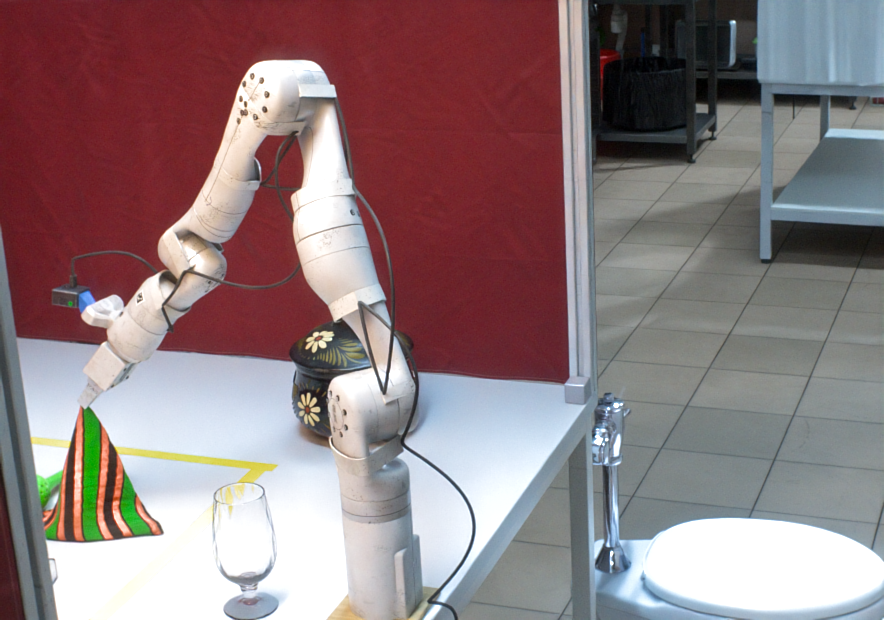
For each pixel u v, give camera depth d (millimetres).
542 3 2663
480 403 2804
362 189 2887
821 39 5870
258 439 2703
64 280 3187
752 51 9510
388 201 2882
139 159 3029
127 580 2248
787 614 2948
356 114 2844
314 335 2650
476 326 2890
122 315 2303
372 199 2887
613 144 8293
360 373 2023
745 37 9499
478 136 2772
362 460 2004
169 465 2619
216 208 2177
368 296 2031
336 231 2033
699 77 9037
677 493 4365
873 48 5799
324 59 2837
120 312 2315
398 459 2082
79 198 3111
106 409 2867
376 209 2892
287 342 3042
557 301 2825
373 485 2023
